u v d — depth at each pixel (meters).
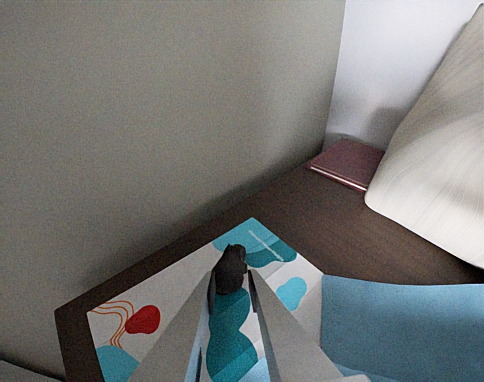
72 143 0.156
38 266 0.179
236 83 0.229
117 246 0.231
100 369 0.122
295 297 0.156
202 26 0.174
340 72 0.337
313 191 0.257
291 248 0.193
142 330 0.143
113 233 0.220
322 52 0.295
